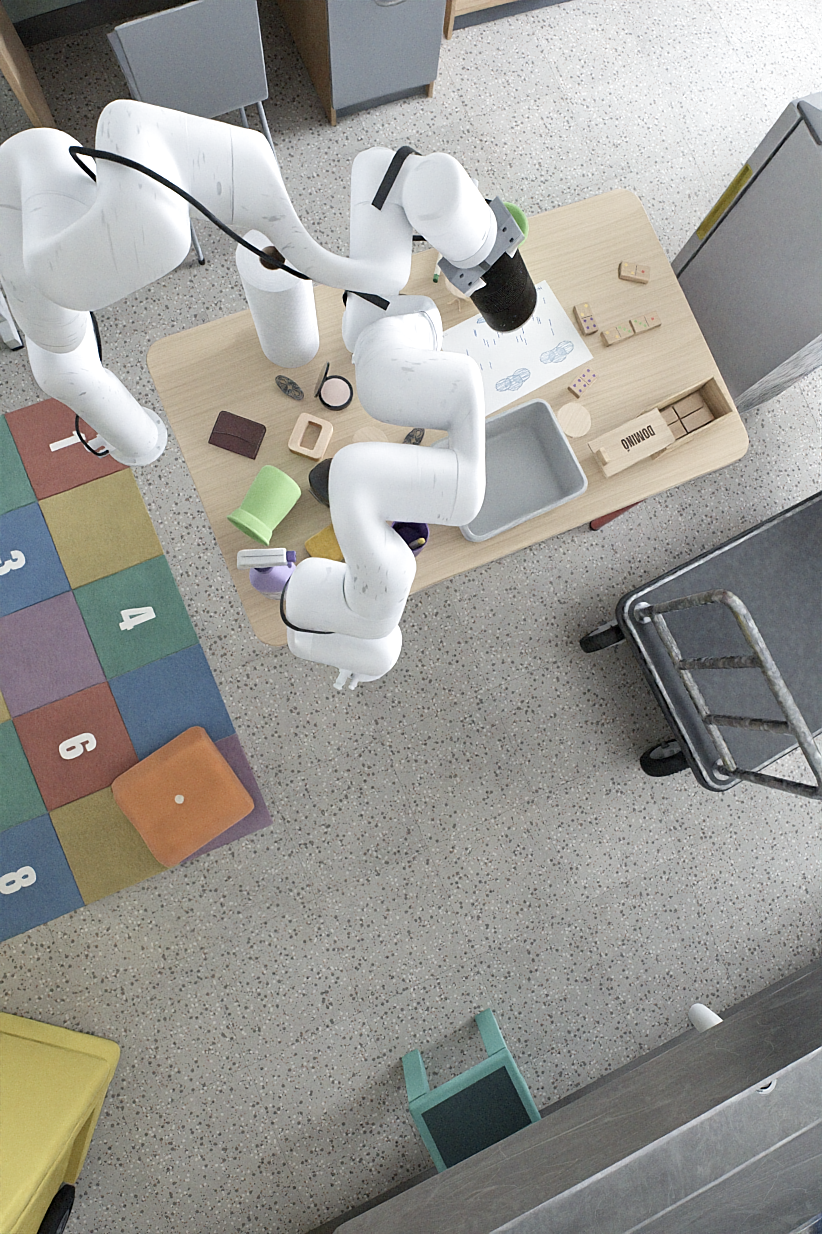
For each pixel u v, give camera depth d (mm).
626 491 1176
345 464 558
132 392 1808
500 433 1153
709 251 1450
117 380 912
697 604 1318
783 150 1177
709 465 1198
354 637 788
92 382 825
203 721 1742
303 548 1107
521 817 1815
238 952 1708
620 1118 1167
